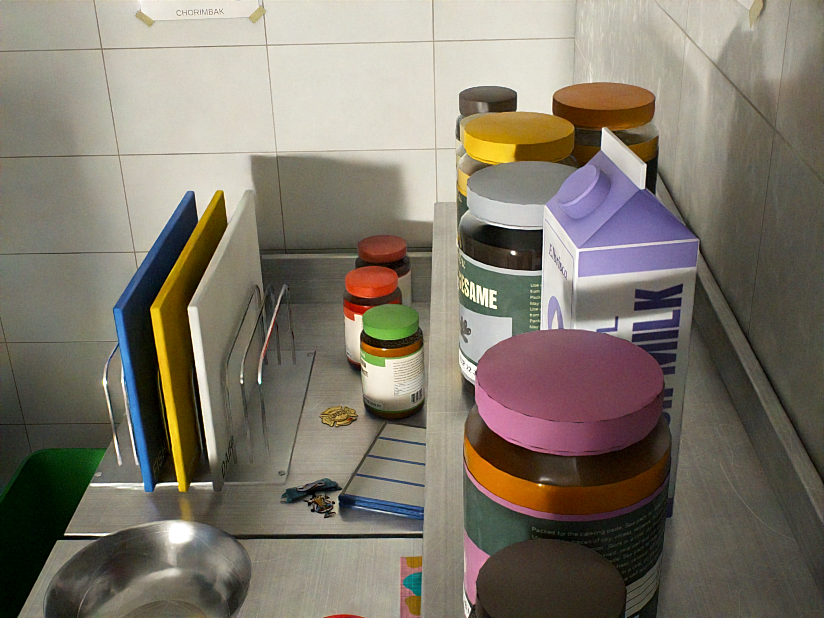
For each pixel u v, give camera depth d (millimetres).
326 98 1939
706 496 682
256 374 1801
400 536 1447
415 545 1419
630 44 1288
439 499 687
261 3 1865
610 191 581
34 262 2106
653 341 602
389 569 1377
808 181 649
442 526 662
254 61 1912
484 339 757
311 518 1477
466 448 514
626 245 573
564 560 427
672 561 627
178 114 1961
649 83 1167
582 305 584
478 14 1863
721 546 637
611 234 573
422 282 2057
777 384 717
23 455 2318
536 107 1935
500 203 711
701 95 925
